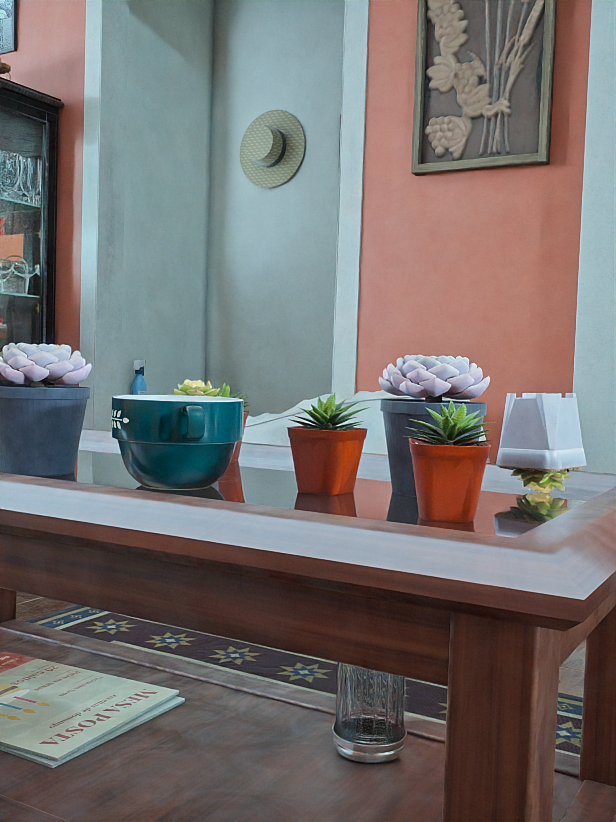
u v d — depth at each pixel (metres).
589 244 2.254
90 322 3.365
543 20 2.465
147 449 0.760
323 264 3.996
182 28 4.054
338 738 0.909
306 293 4.046
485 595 0.484
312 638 0.585
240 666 1.583
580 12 2.432
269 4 4.097
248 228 4.194
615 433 2.237
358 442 0.790
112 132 3.371
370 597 0.533
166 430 0.749
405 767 0.891
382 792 0.836
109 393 3.437
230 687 1.092
